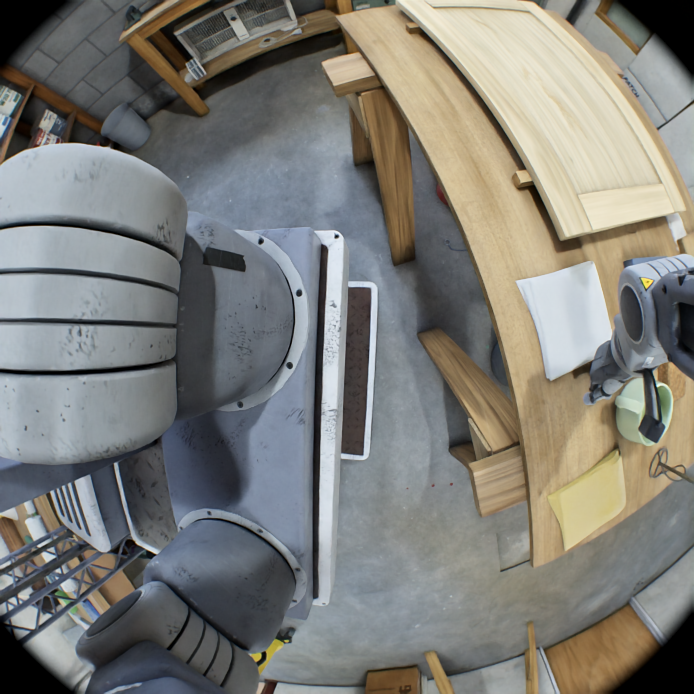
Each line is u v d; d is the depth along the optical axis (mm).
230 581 191
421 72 358
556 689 559
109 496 312
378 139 549
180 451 260
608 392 256
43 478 144
